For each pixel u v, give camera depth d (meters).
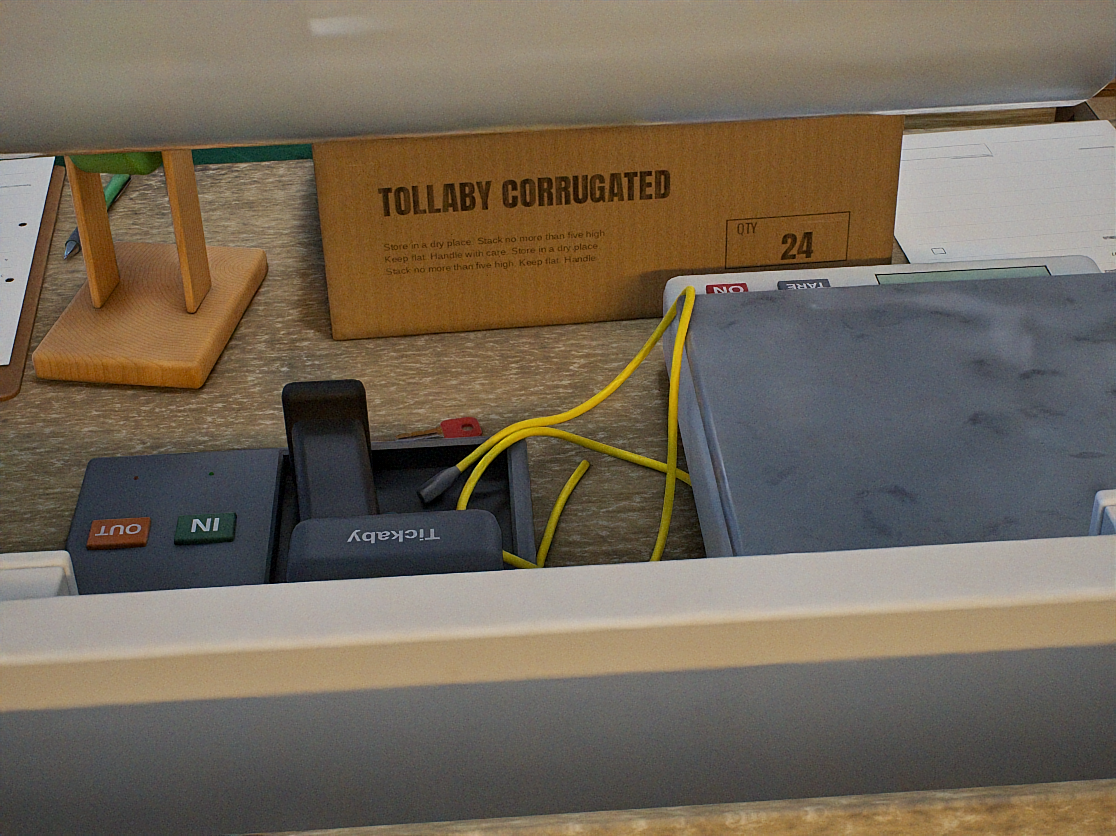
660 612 0.610
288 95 0.581
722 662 0.619
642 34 0.567
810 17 0.566
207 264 1.153
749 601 0.613
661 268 1.139
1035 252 1.216
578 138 1.085
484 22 0.559
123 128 0.594
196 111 0.586
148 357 1.095
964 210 1.269
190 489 0.956
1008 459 0.859
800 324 0.967
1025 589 0.615
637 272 1.139
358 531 0.839
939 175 1.316
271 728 0.623
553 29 0.563
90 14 0.547
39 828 0.643
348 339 1.147
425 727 0.627
